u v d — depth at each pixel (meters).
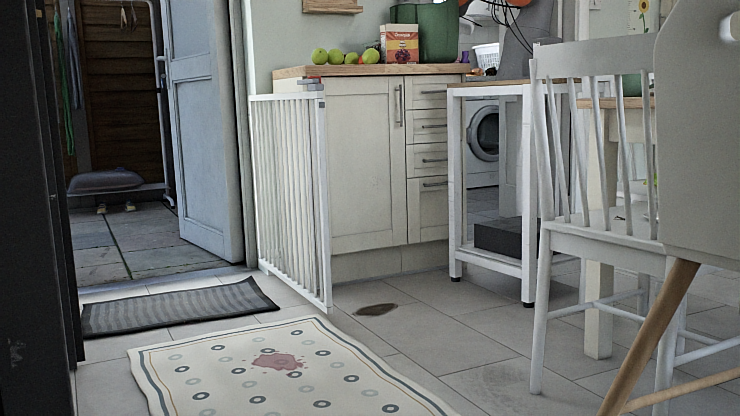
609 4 3.555
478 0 5.358
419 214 2.758
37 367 0.886
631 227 1.414
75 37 4.388
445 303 2.433
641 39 1.269
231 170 3.042
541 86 1.543
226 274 2.953
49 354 0.890
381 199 2.679
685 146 0.900
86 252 3.508
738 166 0.836
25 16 0.824
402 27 2.644
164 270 3.064
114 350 2.081
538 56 1.519
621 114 1.349
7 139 0.833
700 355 1.394
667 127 0.920
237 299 2.537
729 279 2.610
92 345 2.131
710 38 0.831
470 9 5.337
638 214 1.653
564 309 1.697
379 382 1.763
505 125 3.904
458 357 1.930
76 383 1.843
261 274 2.930
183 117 3.505
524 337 2.069
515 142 3.833
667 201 0.949
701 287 2.519
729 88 0.823
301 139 2.256
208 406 1.661
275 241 2.914
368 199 2.653
